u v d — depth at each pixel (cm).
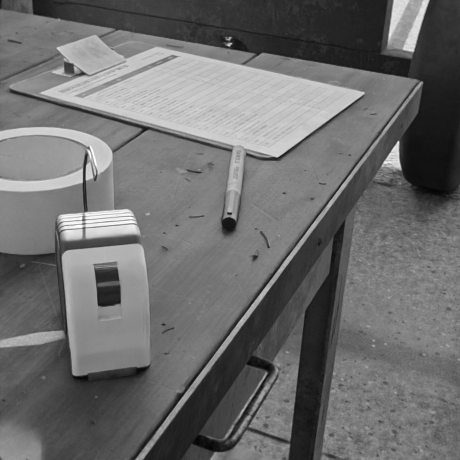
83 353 43.2
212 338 48.3
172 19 278.8
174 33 280.7
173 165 69.8
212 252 57.2
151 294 52.1
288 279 57.6
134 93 84.4
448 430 163.5
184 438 44.5
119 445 40.1
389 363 181.7
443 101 221.7
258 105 83.1
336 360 181.7
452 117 222.3
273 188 66.8
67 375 44.6
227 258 56.5
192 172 68.8
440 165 234.7
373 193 258.7
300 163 71.6
